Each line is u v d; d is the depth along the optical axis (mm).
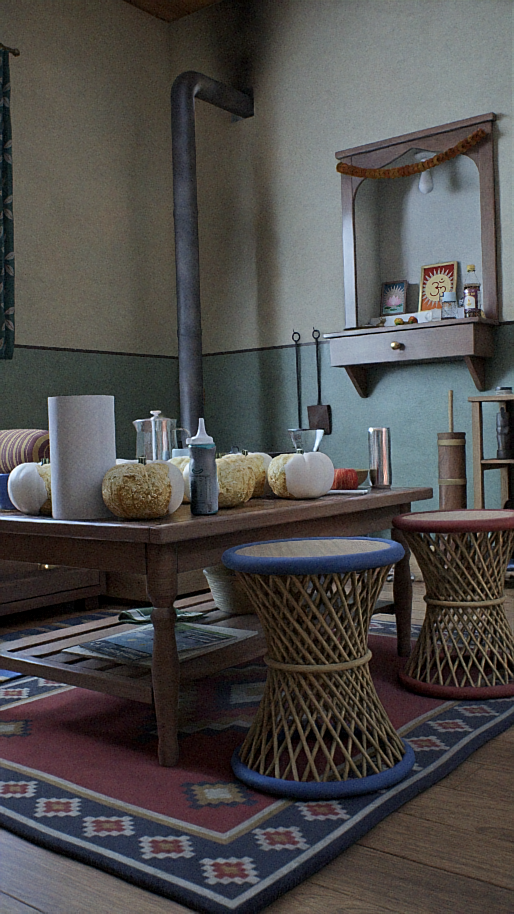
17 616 2921
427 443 3579
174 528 1465
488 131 3344
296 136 3919
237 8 4096
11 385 3601
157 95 4304
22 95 3655
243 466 1765
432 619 1944
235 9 4103
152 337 4261
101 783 1456
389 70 3620
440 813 1317
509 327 3347
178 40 4333
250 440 4144
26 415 3659
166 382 4335
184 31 4306
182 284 3740
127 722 1771
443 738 1606
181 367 3760
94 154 3973
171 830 1266
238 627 2027
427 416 3574
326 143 3823
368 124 3691
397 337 3434
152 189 4270
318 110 3842
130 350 4142
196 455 1627
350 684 1428
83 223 3918
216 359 4255
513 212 3320
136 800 1382
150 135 4262
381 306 3826
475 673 2045
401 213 3857
